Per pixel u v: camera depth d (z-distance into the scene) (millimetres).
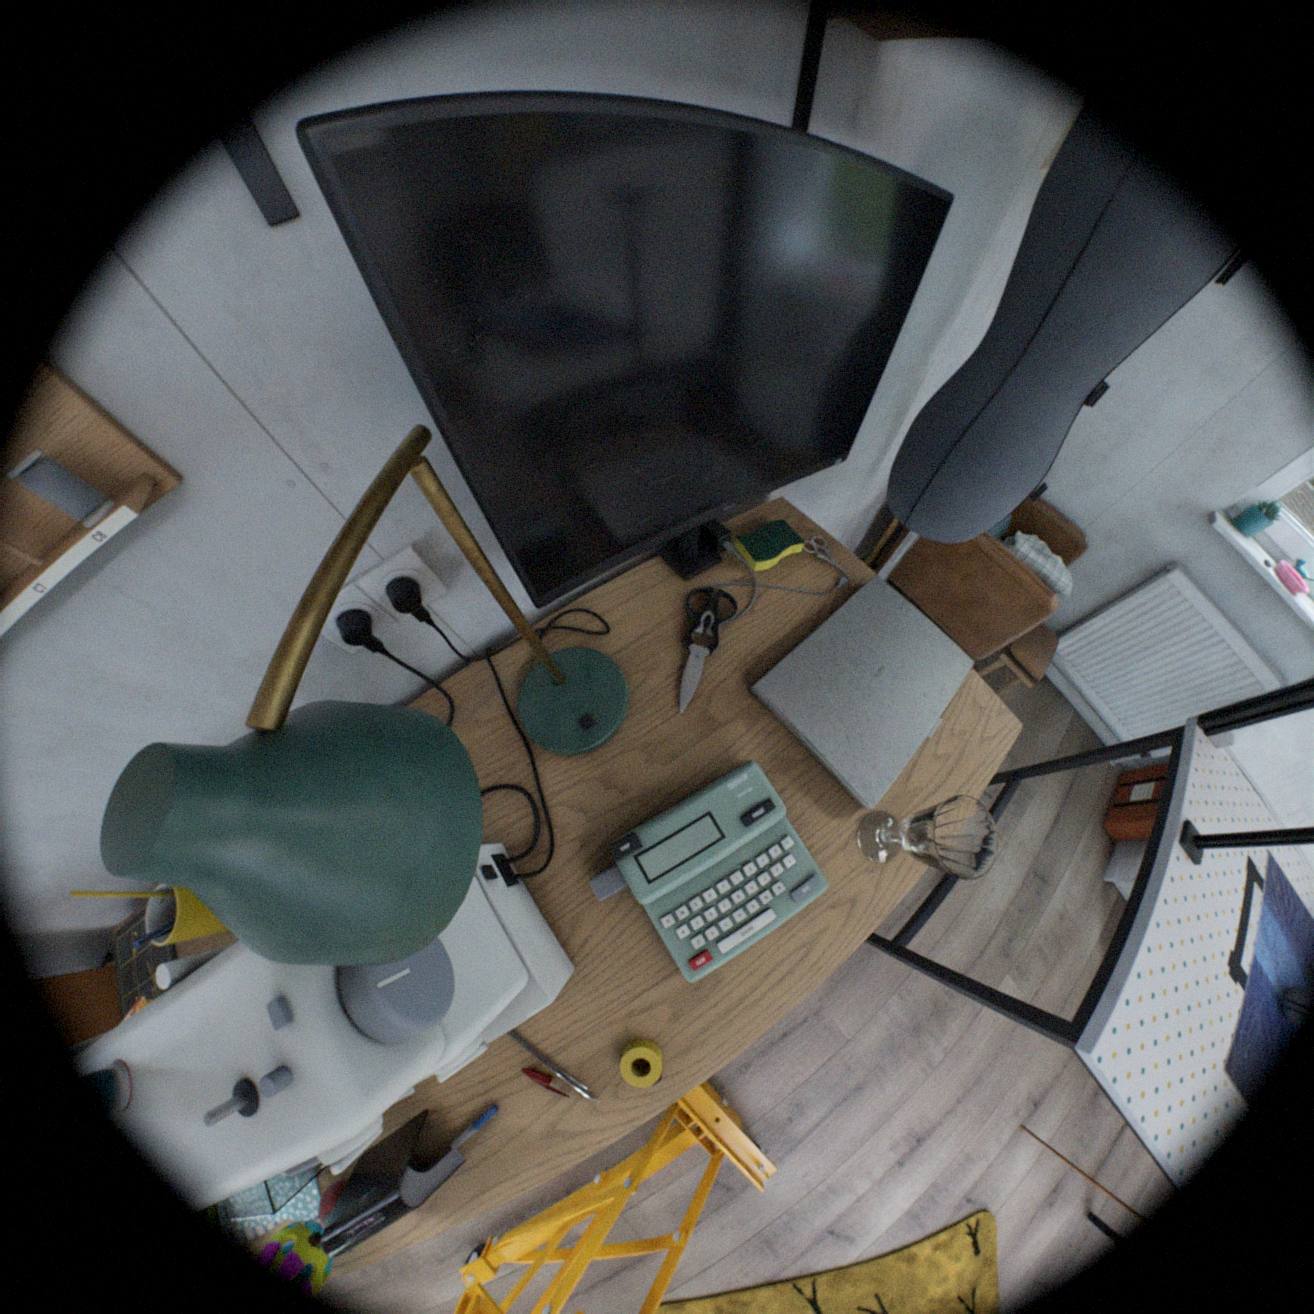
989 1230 457
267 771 73
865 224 161
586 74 101
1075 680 1148
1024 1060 698
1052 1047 702
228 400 135
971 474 389
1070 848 994
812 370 266
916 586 1147
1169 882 319
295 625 94
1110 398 656
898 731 409
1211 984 243
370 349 174
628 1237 528
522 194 88
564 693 428
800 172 120
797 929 337
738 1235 532
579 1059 276
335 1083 78
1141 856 849
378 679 413
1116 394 636
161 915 226
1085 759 698
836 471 753
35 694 120
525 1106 250
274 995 86
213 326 104
